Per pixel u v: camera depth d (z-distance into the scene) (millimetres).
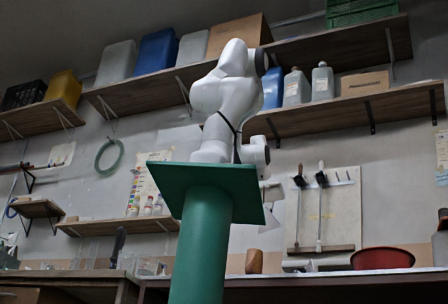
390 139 2450
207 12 3263
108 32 3560
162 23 3408
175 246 2757
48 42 3744
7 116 3741
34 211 3324
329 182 2481
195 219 1365
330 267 2214
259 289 2035
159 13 3334
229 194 1434
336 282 1768
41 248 3261
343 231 2322
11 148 4005
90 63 3881
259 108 2030
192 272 1290
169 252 2756
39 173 3661
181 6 3253
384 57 2639
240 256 2536
